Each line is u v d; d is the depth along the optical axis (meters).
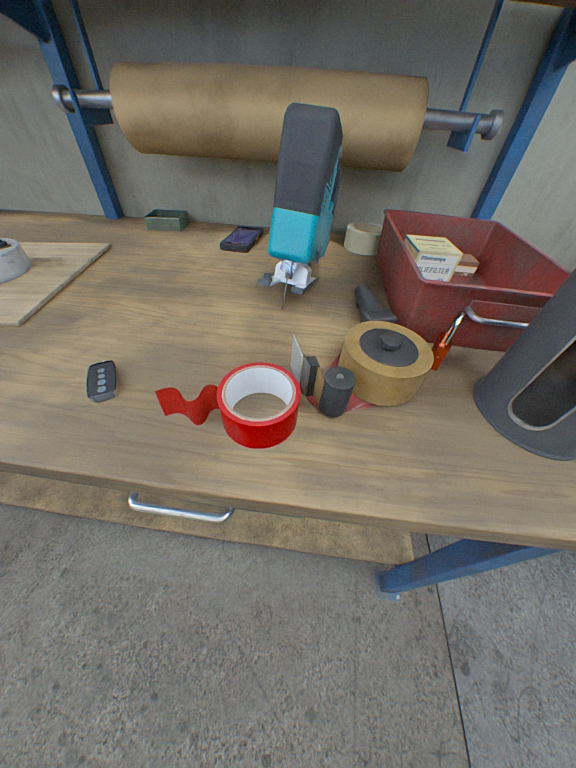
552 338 0.254
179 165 0.720
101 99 0.531
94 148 0.683
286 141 0.344
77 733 0.672
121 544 0.981
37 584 0.885
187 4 0.512
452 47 0.511
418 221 0.607
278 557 0.976
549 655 0.809
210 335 0.427
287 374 0.310
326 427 0.316
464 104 0.527
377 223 0.766
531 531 0.244
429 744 0.683
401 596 0.908
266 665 0.781
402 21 0.495
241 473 0.273
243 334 0.433
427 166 0.657
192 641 0.811
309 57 0.548
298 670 0.776
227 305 0.491
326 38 0.525
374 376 0.305
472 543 0.500
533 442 0.299
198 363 0.382
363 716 0.716
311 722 0.706
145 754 0.655
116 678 0.747
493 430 0.323
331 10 0.497
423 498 0.263
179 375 0.364
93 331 0.423
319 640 0.824
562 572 0.967
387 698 0.741
